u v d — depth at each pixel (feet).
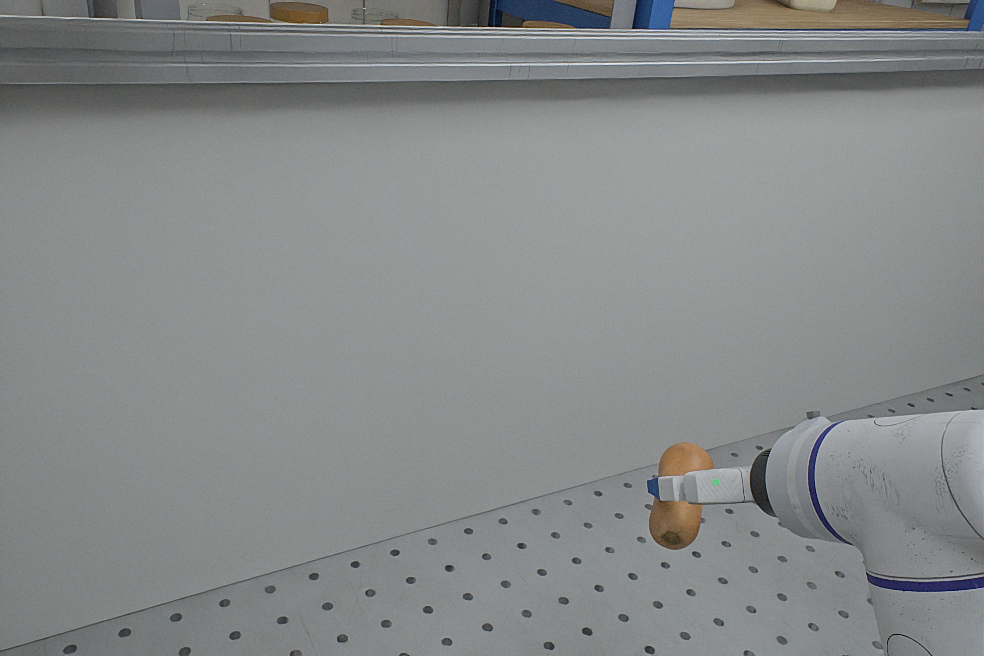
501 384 3.437
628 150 3.203
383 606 3.210
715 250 3.682
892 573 2.012
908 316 4.648
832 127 3.680
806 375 4.445
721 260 3.730
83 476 2.745
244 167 2.537
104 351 2.590
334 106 2.583
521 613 3.257
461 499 3.630
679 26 3.641
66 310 2.481
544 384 3.555
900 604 2.000
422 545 3.517
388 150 2.733
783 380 4.367
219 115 2.435
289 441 3.065
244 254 2.660
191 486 2.955
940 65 3.627
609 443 3.933
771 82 3.393
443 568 3.413
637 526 3.754
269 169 2.575
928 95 3.885
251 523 3.152
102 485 2.791
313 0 4.278
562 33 2.787
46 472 2.679
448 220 2.961
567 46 2.723
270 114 2.502
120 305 2.549
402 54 2.504
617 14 3.520
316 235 2.748
